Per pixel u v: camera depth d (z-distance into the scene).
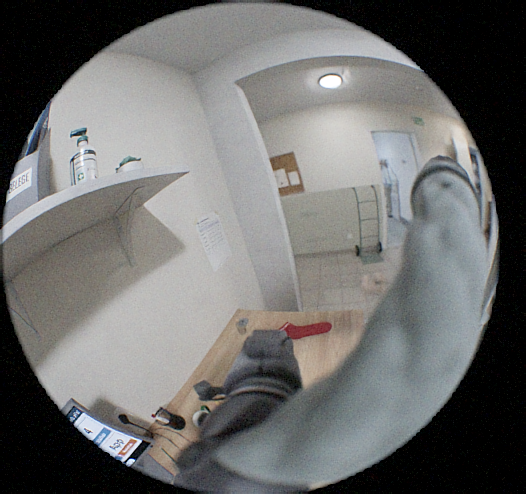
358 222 2.214
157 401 0.347
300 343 0.601
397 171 2.137
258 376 0.109
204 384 0.149
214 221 0.880
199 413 0.304
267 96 1.305
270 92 1.213
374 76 0.497
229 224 1.013
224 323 0.849
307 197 2.419
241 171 0.939
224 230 0.959
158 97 0.462
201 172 0.805
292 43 0.312
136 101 0.357
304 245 2.803
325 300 1.712
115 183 0.181
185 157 0.694
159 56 0.281
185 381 0.513
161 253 0.564
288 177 2.382
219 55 0.480
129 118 0.363
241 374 0.116
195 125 0.750
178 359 0.526
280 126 2.024
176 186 0.648
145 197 0.392
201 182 0.804
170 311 0.559
